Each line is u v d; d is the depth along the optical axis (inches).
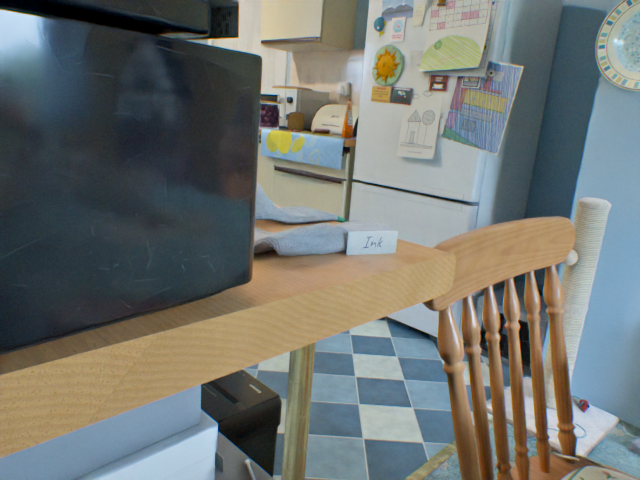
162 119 9.43
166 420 20.12
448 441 65.55
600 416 72.54
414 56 88.69
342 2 122.86
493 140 79.94
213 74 10.09
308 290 13.49
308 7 121.92
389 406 72.45
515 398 32.44
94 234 8.90
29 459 16.42
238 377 49.61
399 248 18.68
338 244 17.02
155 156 9.49
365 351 88.86
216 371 11.69
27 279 8.19
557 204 97.98
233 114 10.70
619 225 70.76
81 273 8.87
